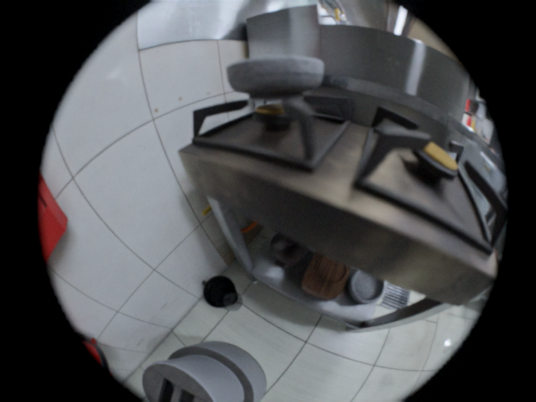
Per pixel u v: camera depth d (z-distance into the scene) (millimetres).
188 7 139
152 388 119
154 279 428
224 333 579
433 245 107
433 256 111
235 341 552
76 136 121
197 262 612
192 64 287
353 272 605
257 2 257
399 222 134
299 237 238
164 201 404
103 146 197
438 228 119
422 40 793
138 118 249
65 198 129
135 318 350
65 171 118
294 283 602
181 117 351
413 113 263
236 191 258
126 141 247
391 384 237
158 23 124
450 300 109
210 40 275
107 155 214
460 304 92
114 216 270
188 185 464
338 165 212
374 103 320
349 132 315
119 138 227
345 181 186
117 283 290
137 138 269
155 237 406
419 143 138
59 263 102
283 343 544
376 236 151
